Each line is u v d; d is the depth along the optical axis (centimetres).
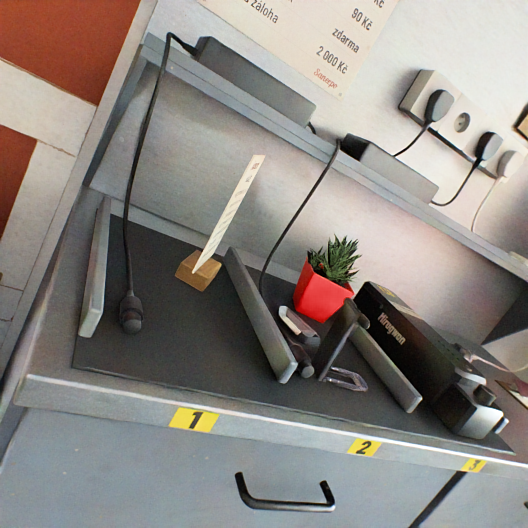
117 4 59.7
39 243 70.8
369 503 54.4
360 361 62.3
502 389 91.8
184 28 62.6
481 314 115.7
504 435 67.4
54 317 36.1
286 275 83.2
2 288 72.2
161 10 60.7
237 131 72.0
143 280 49.5
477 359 104.7
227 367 42.5
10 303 73.9
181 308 48.3
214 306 53.2
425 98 75.7
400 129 81.7
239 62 56.0
